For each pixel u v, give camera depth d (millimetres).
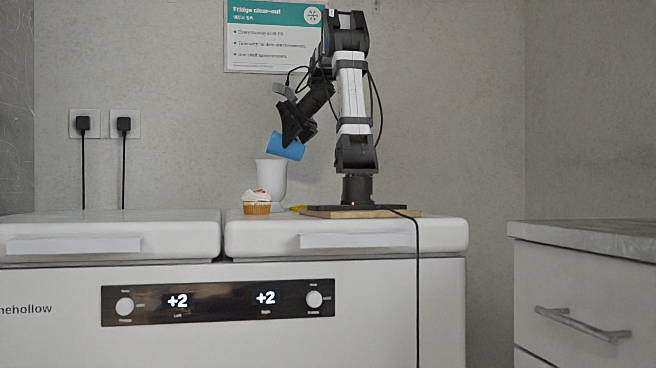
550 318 797
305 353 992
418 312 977
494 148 1817
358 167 1149
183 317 951
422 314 1031
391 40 1755
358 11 1266
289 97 1545
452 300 1042
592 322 771
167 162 1632
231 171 1665
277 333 983
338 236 963
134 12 1616
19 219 1022
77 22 1588
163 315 945
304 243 952
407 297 1026
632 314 695
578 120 1558
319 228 991
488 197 1813
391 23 1755
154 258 946
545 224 869
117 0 1607
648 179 1300
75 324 923
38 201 1569
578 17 1557
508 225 978
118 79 1607
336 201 1723
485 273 1811
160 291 944
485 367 1811
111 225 932
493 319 1816
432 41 1779
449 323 1041
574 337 811
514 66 1830
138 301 937
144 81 1620
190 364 956
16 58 1378
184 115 1641
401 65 1761
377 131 1746
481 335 1809
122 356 936
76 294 923
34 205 1567
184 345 954
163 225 946
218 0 1659
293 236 983
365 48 1219
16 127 1377
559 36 1646
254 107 1678
